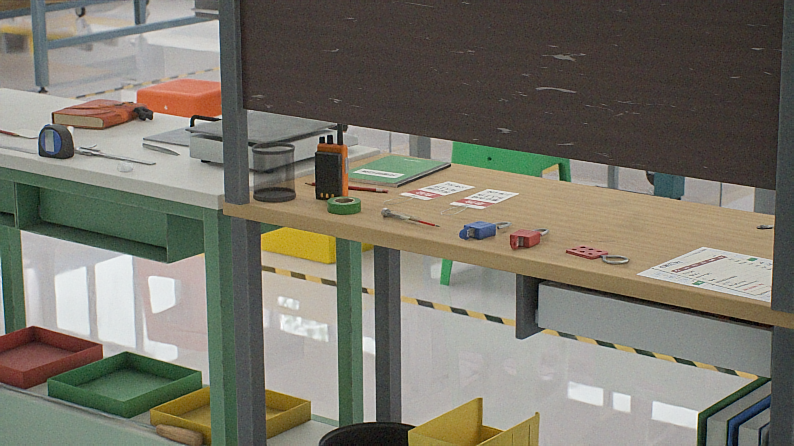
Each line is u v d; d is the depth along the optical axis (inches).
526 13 116.07
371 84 125.04
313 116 128.87
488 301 216.55
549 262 119.13
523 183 140.17
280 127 147.21
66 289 222.64
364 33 124.50
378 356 152.58
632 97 112.55
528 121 117.69
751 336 113.68
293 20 128.18
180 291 221.45
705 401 183.56
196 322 209.67
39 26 342.66
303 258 234.71
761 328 113.28
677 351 117.24
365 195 136.90
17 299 182.41
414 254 236.42
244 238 135.51
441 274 223.20
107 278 227.03
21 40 406.78
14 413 46.72
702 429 120.15
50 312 213.76
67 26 426.02
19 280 182.25
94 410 160.92
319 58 127.43
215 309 141.79
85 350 173.08
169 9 451.35
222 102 133.21
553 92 116.05
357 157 150.18
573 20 114.03
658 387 187.60
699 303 112.64
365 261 233.46
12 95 176.43
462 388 187.78
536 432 140.65
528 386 188.19
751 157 108.38
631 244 123.18
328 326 207.86
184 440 153.80
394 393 153.13
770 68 106.43
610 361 195.49
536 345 200.81
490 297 218.08
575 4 113.70
